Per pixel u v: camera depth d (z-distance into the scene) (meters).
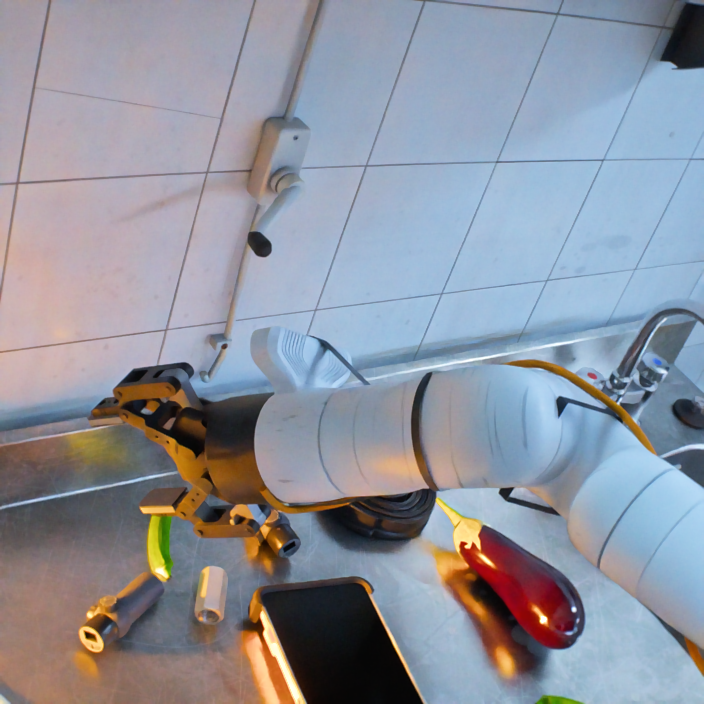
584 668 1.257
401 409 0.653
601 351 1.707
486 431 0.601
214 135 1.076
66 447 1.184
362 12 1.076
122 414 0.782
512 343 1.582
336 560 1.283
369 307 1.385
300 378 0.731
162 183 1.079
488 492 1.463
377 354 1.458
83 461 1.213
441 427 0.624
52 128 0.967
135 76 0.981
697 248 1.756
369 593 1.208
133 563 1.186
